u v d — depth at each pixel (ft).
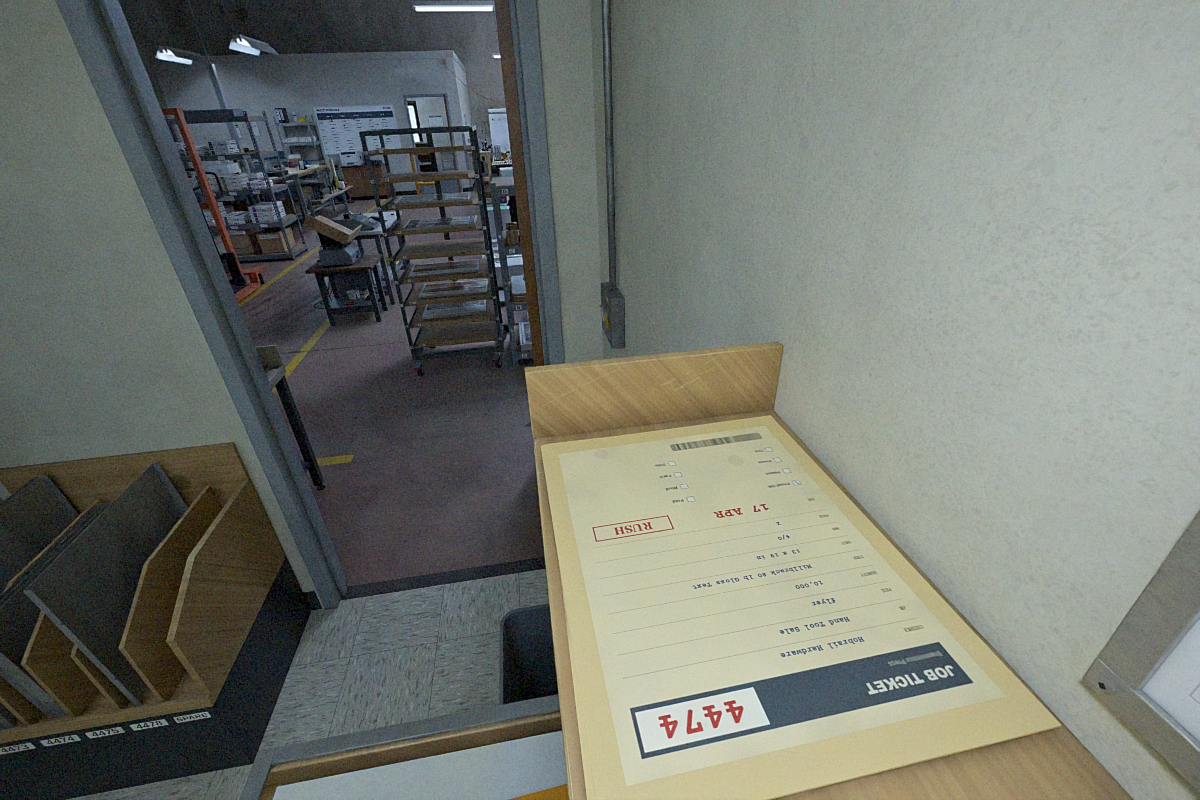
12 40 3.675
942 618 1.007
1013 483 0.900
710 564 1.143
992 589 0.969
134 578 4.785
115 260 4.434
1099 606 0.781
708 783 0.774
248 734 5.077
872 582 1.085
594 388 1.600
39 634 4.234
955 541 1.044
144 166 4.122
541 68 4.259
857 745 0.813
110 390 4.946
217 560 4.908
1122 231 0.696
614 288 4.261
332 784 2.274
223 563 4.993
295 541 6.093
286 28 48.892
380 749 2.395
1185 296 0.638
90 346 4.728
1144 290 0.679
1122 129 0.683
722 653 0.956
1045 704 0.881
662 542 1.206
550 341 5.428
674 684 0.907
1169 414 0.668
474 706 5.526
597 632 1.003
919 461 1.118
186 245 4.461
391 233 11.149
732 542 1.198
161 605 4.646
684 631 0.999
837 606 1.036
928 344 1.055
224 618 4.914
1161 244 0.656
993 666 0.919
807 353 1.516
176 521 5.414
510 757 2.346
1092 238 0.734
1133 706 0.695
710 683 0.907
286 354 14.142
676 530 1.239
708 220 2.164
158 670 4.526
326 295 15.531
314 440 10.263
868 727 0.834
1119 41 0.676
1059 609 0.844
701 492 1.358
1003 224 0.864
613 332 4.211
